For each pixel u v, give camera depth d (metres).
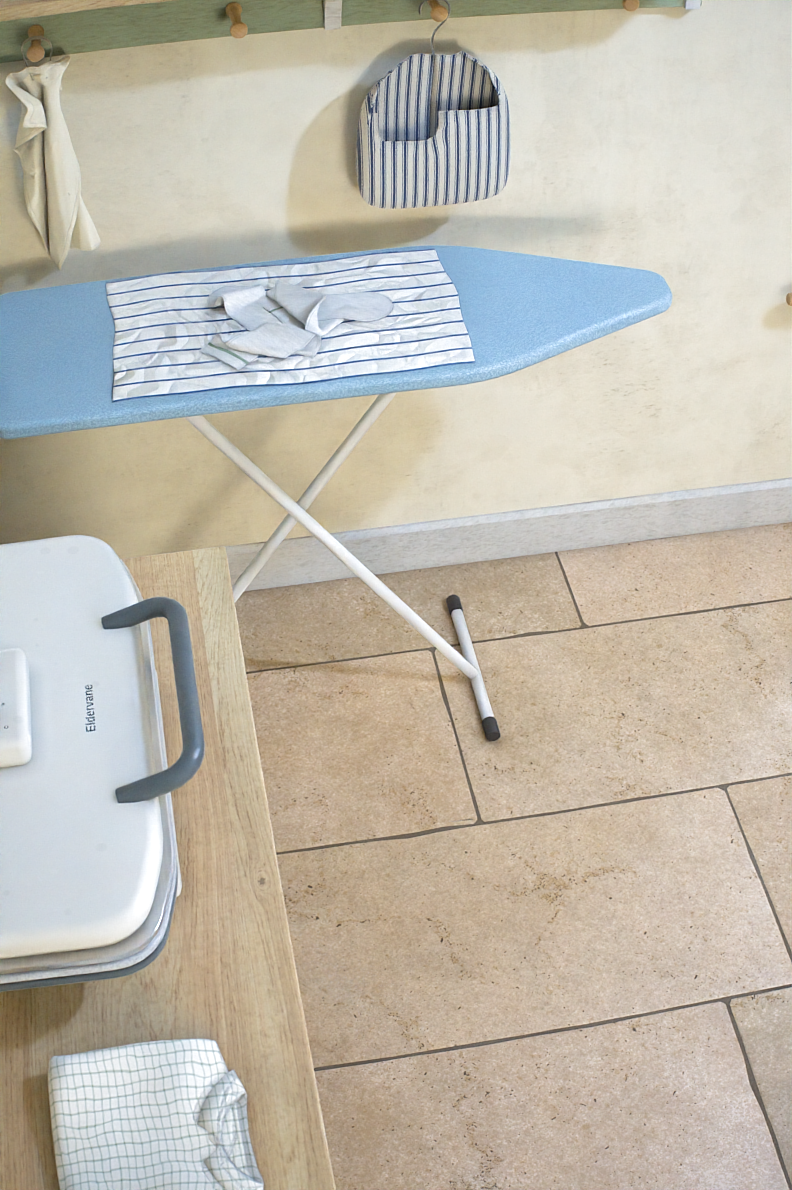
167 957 1.739
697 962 2.746
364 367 2.504
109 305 2.637
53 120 2.506
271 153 2.739
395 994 2.710
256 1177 1.545
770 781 3.036
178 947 1.749
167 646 2.078
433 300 2.637
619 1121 2.527
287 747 3.109
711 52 2.740
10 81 2.448
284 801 3.014
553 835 2.952
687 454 3.392
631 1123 2.523
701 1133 2.505
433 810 2.997
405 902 2.848
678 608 3.373
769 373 3.277
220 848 1.847
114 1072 1.610
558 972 2.738
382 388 2.491
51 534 3.234
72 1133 1.558
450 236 2.921
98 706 1.790
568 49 2.694
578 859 2.912
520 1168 2.469
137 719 1.777
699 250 3.035
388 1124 2.530
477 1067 2.606
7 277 2.810
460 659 3.168
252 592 3.415
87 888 1.612
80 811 1.683
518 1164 2.474
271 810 2.999
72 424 2.431
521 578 3.441
